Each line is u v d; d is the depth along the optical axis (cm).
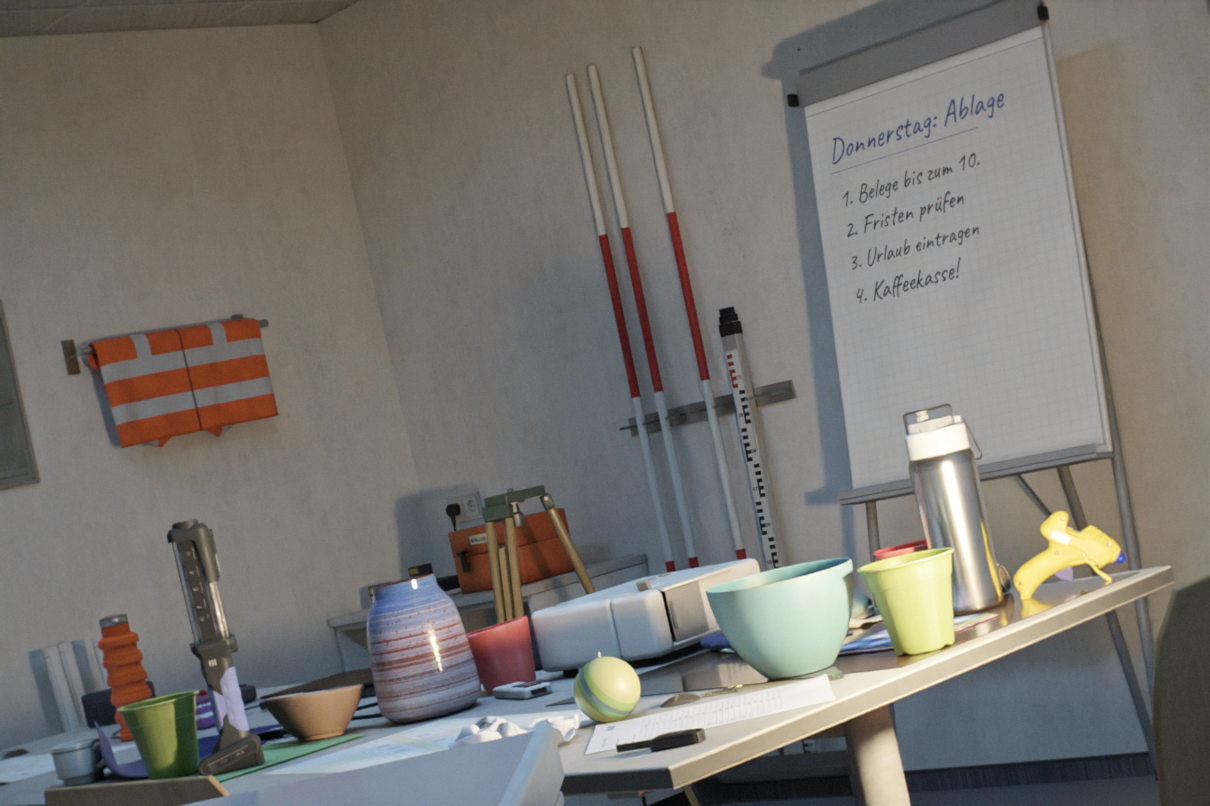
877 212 482.6
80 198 607.3
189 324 626.9
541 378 630.8
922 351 473.6
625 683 253.5
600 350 612.1
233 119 649.9
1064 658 517.3
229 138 647.7
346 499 656.7
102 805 235.5
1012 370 456.1
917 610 250.4
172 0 605.2
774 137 555.7
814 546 567.8
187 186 634.2
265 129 657.8
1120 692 507.3
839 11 534.5
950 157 467.6
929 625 250.8
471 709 305.1
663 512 597.0
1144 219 483.3
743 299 571.8
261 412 623.8
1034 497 516.5
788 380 563.8
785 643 254.3
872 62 482.5
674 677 286.6
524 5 611.9
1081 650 513.5
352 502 658.1
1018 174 454.5
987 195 460.5
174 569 609.6
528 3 610.7
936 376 470.8
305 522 644.6
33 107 600.8
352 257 673.7
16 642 570.4
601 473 619.5
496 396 645.7
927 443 279.4
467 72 632.8
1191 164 472.5
